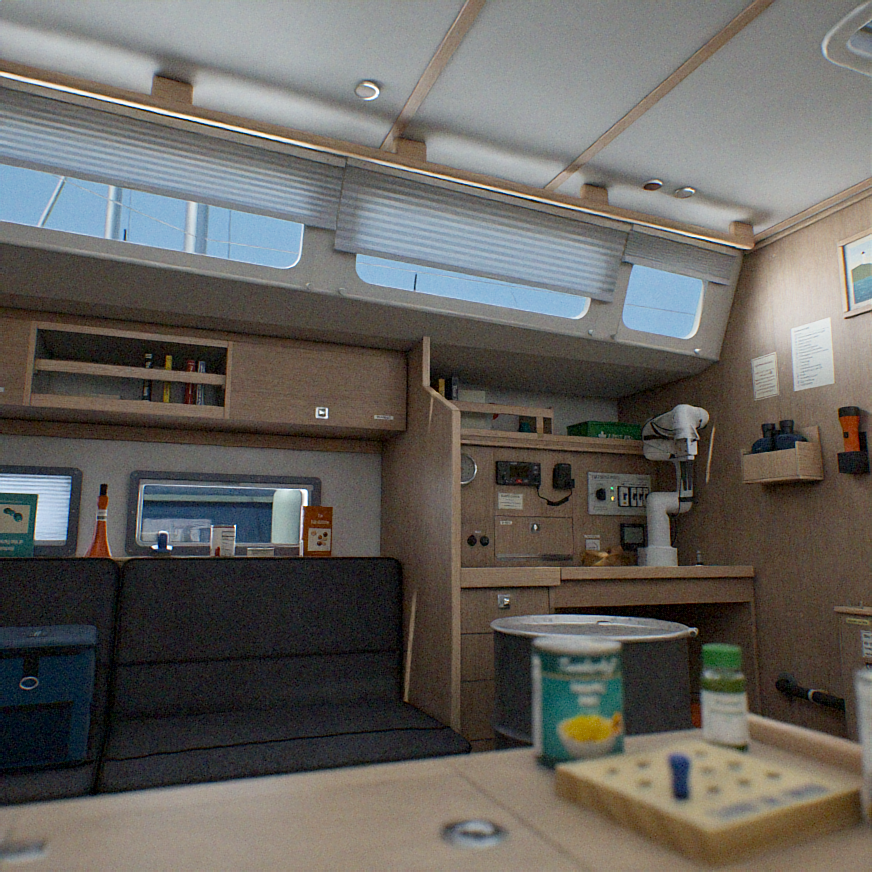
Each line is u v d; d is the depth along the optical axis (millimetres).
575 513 2756
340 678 2172
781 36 1488
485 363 2607
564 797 591
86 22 1459
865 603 2053
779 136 1852
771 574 2366
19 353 1988
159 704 1977
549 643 710
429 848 495
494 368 2681
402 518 2373
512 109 1744
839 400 2173
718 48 1515
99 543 2118
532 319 2316
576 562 2726
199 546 2319
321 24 1461
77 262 1812
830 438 2194
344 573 2246
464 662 2003
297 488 2471
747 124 1800
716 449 2633
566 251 2273
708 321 2589
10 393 1965
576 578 2147
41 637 1611
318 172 1929
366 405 2346
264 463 2471
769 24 1454
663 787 551
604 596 2205
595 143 1879
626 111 1749
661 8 1412
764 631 2377
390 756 1664
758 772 589
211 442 2397
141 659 1990
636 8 1412
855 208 2165
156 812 558
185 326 2179
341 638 2199
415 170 1877
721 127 1814
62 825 531
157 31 1484
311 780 635
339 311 2125
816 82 1635
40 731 1481
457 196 2093
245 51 1543
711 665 743
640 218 2161
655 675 1519
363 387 2351
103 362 2406
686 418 2466
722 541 2576
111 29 1479
